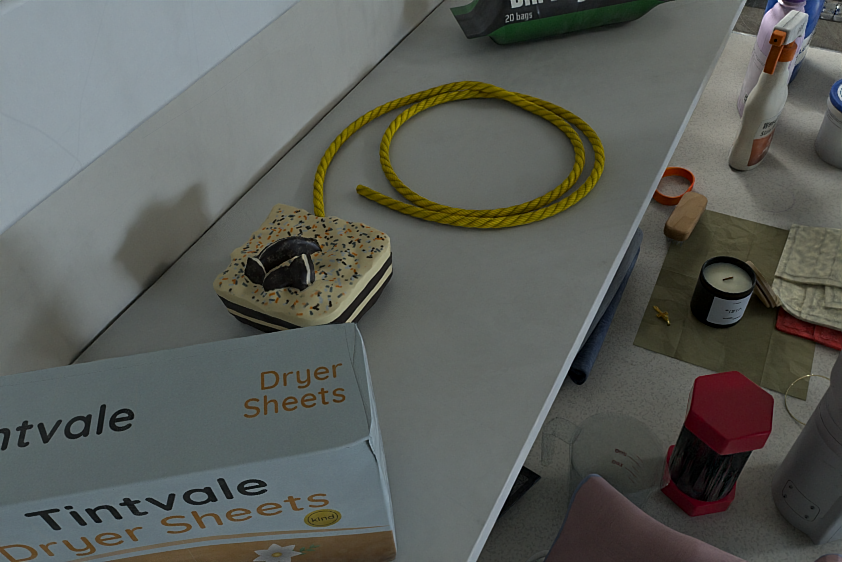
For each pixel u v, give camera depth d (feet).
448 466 1.181
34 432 0.861
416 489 1.157
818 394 2.902
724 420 2.251
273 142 1.721
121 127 0.245
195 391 0.889
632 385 2.978
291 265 1.289
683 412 2.880
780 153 3.927
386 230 1.566
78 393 0.896
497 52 2.033
